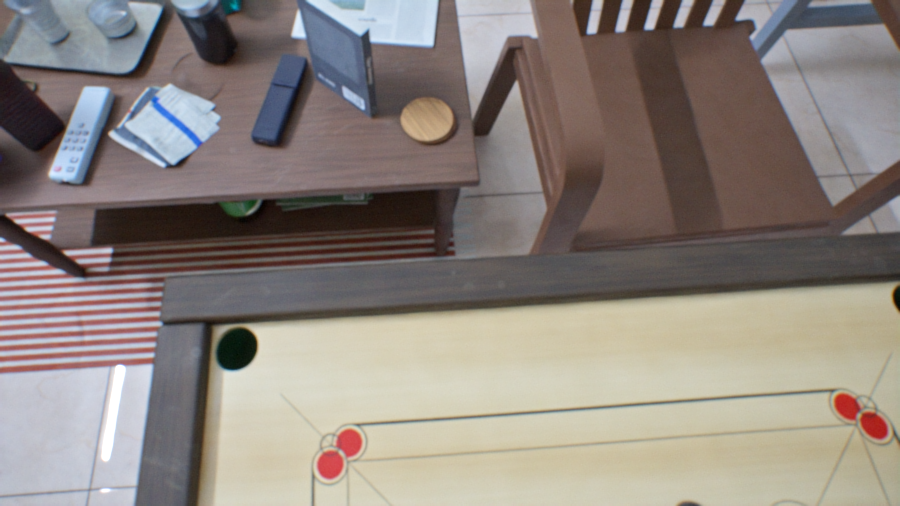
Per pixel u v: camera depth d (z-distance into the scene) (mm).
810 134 1425
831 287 550
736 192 865
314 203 1167
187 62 992
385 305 523
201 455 481
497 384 509
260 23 1033
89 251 1276
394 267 539
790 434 489
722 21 1006
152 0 1050
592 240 829
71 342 1182
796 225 848
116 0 1019
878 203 816
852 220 864
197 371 496
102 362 1163
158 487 454
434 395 505
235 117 938
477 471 477
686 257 544
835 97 1478
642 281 533
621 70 973
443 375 513
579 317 537
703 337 528
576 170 666
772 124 923
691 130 917
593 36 1008
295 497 468
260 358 519
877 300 544
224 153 907
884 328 531
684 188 869
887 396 504
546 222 777
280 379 511
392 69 984
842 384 508
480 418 496
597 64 979
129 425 1113
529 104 964
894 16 733
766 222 842
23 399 1135
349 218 1162
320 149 910
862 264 540
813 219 845
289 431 491
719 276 535
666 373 513
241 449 484
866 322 534
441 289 530
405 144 914
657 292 532
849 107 1463
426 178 885
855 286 550
